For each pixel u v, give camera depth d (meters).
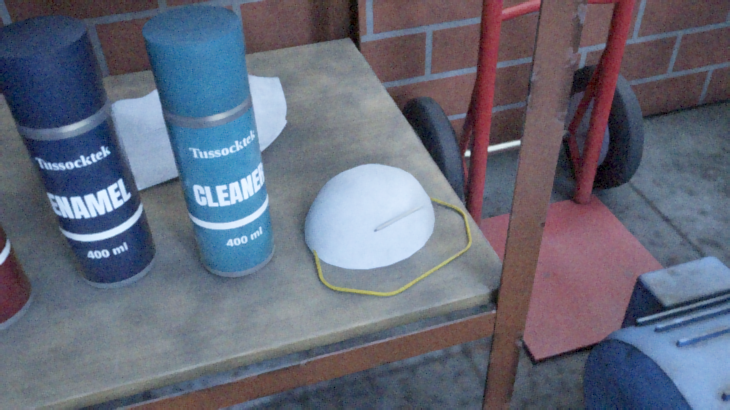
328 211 0.557
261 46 0.947
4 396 0.469
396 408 0.789
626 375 0.601
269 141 0.695
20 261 0.577
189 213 0.523
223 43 0.428
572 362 0.832
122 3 0.856
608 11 1.087
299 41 0.960
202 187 0.489
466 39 1.040
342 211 0.551
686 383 0.540
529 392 0.800
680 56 1.193
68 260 0.576
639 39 1.141
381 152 0.687
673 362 0.556
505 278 0.511
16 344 0.505
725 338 0.572
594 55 1.134
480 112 0.884
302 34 0.954
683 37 1.168
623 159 0.988
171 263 0.569
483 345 0.857
